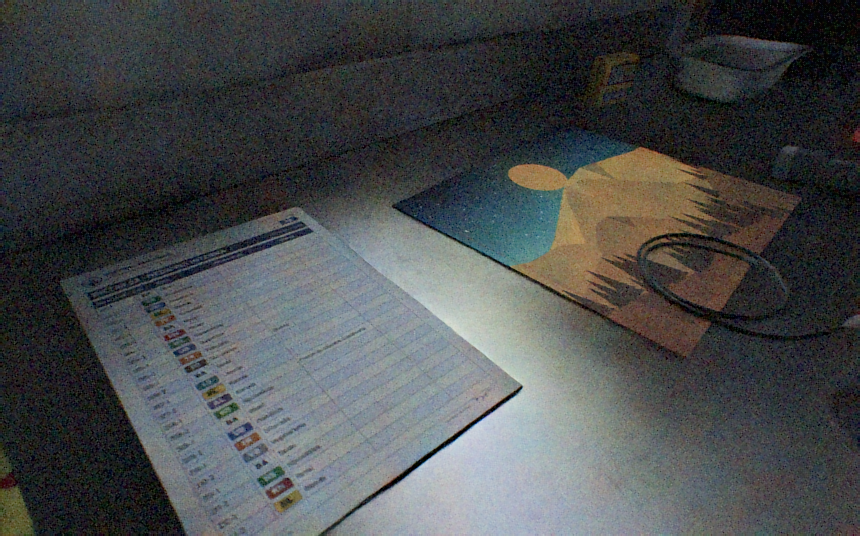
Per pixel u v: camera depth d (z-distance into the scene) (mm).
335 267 450
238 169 556
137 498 279
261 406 328
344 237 495
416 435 317
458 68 729
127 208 492
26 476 288
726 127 806
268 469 293
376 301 417
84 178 454
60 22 424
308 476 291
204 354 360
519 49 807
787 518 295
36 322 380
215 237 476
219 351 363
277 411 325
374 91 640
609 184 616
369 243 489
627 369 377
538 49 843
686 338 405
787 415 353
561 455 316
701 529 285
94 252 452
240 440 307
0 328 374
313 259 458
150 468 293
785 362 393
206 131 512
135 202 494
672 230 537
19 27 411
